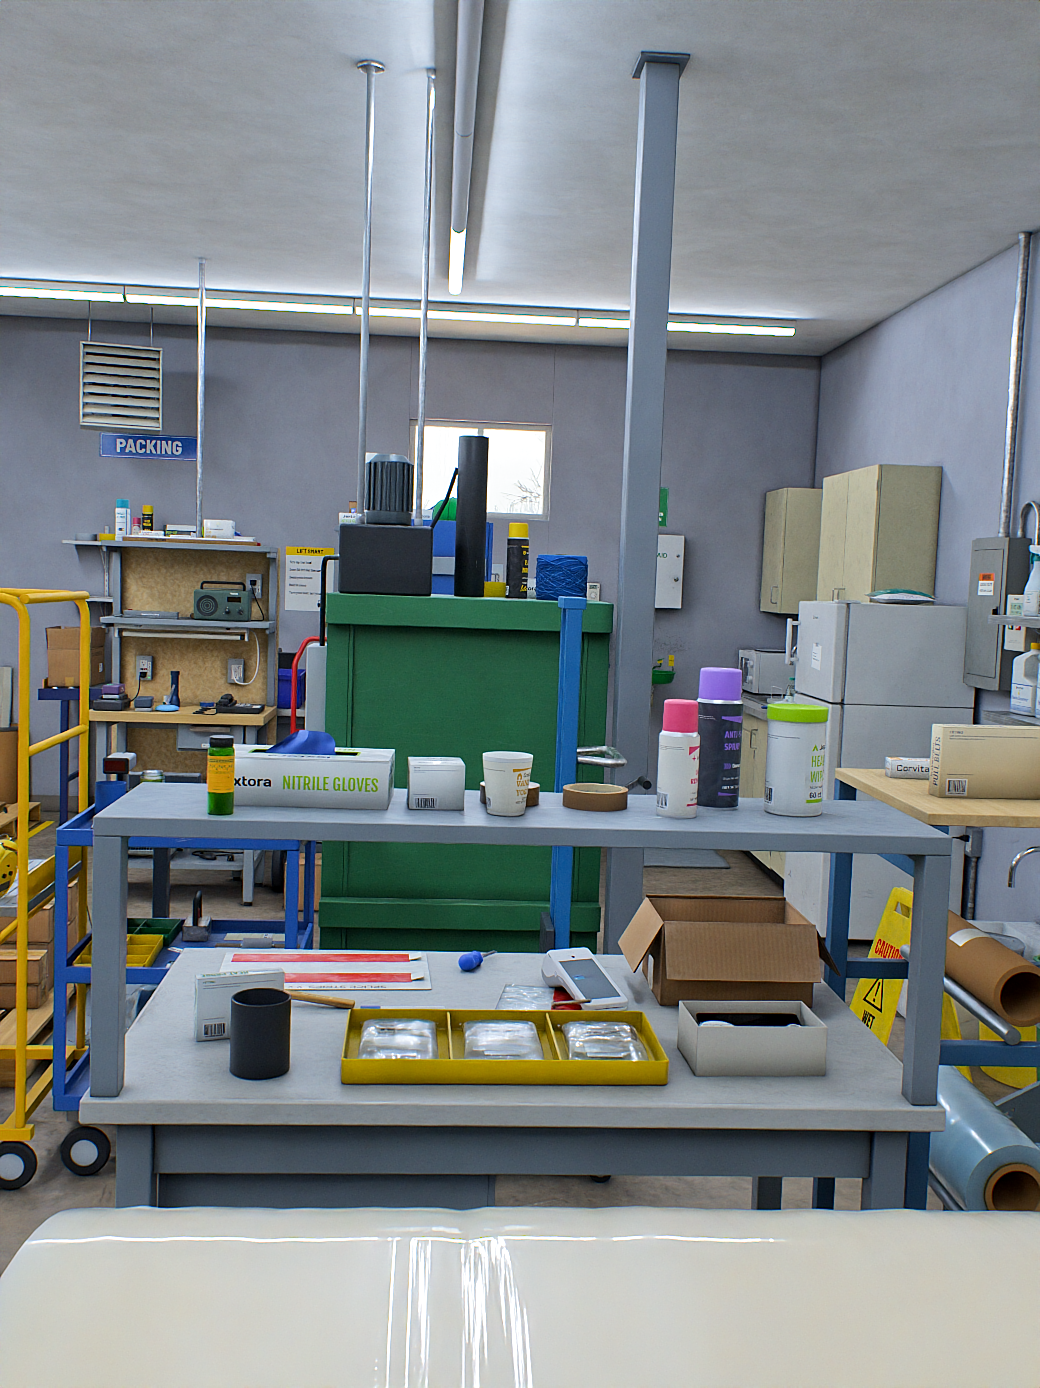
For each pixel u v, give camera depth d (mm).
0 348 8262
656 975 2198
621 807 1868
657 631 8677
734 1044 1862
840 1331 289
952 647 5884
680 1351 281
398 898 4145
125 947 1732
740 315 7390
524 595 4100
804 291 6742
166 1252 309
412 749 4120
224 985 1932
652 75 3828
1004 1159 2062
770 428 8610
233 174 5108
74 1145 3478
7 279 7197
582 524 8585
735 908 2347
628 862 4023
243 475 8421
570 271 6484
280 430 8412
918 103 4115
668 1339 284
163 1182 1797
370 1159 1776
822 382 8548
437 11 3569
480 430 8548
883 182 4912
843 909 2404
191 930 3764
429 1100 1741
